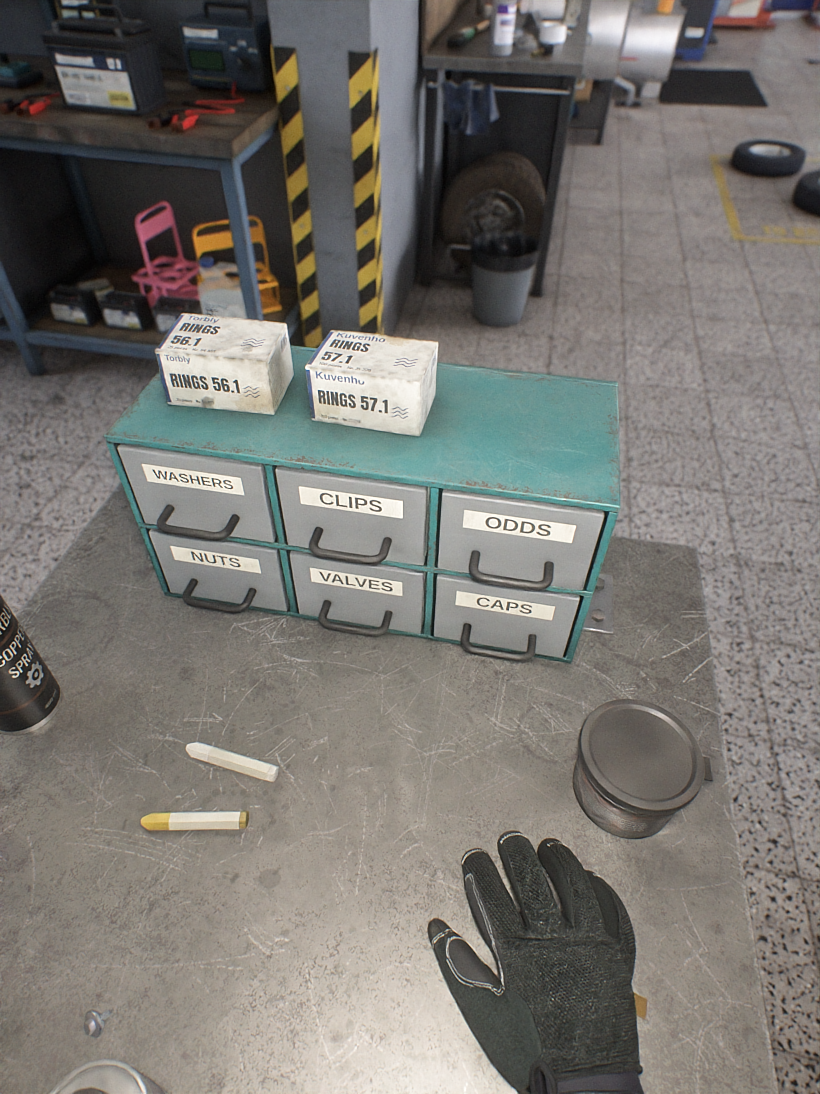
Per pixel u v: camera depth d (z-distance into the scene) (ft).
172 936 1.859
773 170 13.885
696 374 8.952
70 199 9.067
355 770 2.184
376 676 2.430
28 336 8.377
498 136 11.259
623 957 1.674
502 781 2.163
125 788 2.141
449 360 9.172
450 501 2.027
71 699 2.360
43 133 6.525
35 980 1.793
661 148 15.361
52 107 6.827
